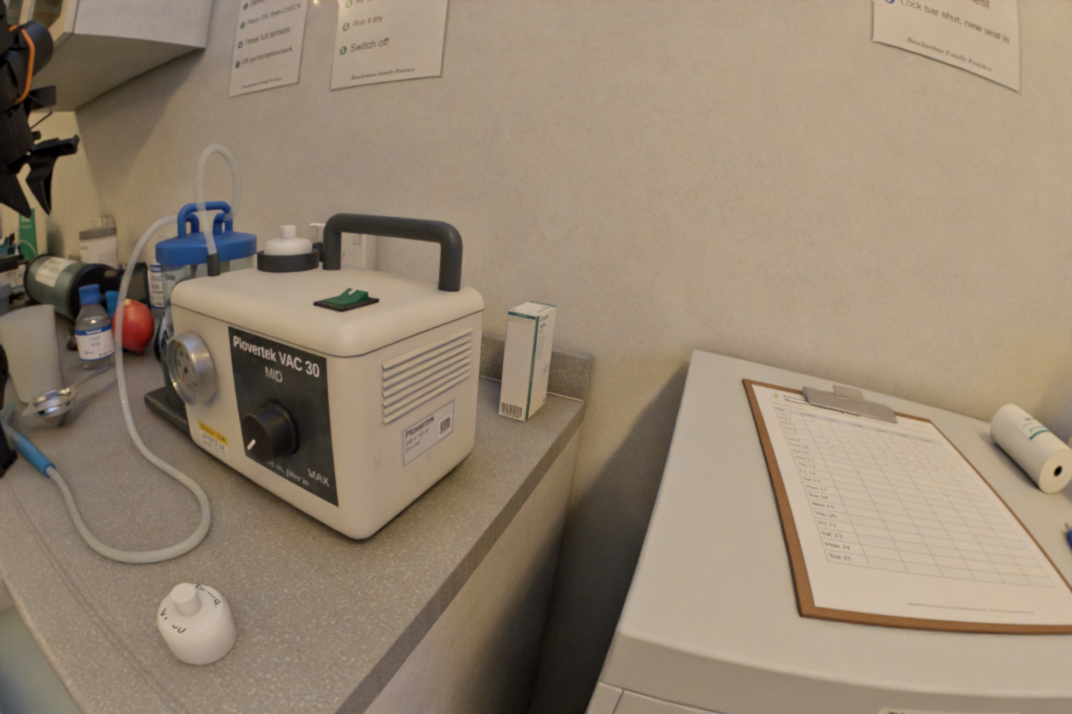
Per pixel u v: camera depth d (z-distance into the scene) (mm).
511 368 542
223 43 688
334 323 277
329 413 287
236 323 308
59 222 1182
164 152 832
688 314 561
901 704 136
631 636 172
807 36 404
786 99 440
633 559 695
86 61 593
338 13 593
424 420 359
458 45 552
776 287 512
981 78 330
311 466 313
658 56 475
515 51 531
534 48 522
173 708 178
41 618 189
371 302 318
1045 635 136
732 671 160
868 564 204
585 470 678
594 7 479
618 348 606
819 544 221
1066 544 202
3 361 293
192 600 213
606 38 488
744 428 359
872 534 228
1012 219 367
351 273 417
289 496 340
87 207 1053
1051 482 267
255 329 299
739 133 473
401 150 630
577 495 695
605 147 534
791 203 476
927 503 258
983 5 291
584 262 589
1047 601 155
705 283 542
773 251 501
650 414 617
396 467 339
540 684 872
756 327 534
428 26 554
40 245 1328
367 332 282
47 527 261
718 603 187
